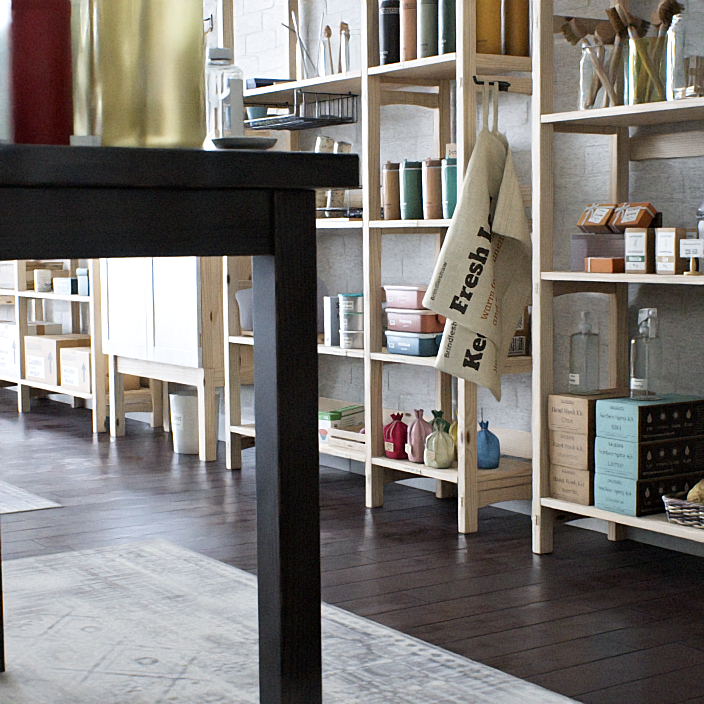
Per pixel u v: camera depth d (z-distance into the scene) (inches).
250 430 185.52
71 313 259.31
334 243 188.54
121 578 130.00
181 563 135.67
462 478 148.20
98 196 58.25
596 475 132.18
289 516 64.01
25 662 104.68
